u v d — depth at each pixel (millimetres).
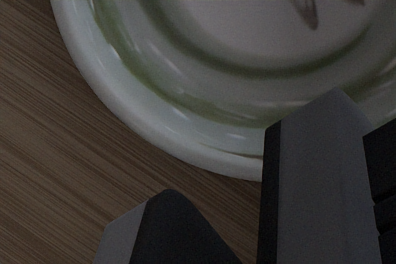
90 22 185
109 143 206
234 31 191
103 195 208
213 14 191
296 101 188
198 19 192
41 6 205
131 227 80
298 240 57
